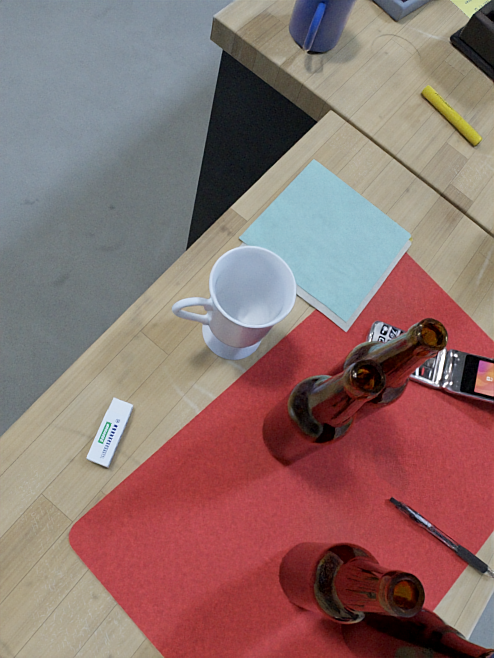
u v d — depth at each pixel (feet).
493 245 2.463
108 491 1.821
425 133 2.611
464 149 2.625
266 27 2.652
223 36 2.671
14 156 5.662
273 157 3.149
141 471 1.854
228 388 2.007
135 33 6.506
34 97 5.946
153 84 6.298
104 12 6.530
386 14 2.846
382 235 2.349
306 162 2.419
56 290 5.271
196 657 1.696
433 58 2.800
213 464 1.906
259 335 1.815
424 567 1.920
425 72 2.753
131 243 5.580
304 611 1.800
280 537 1.866
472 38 2.766
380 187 2.450
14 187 5.546
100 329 5.225
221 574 1.792
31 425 1.844
